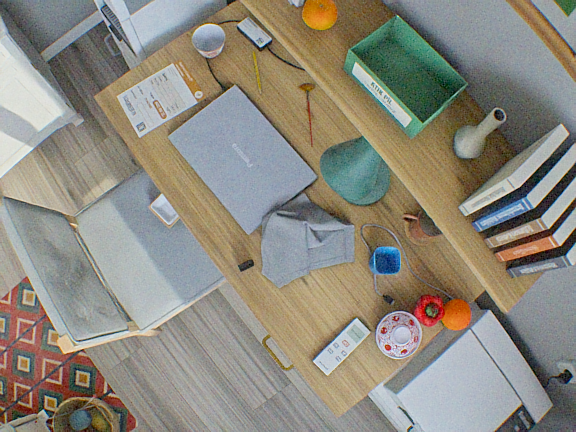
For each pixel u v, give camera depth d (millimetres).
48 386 1855
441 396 1195
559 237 580
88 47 2152
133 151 1277
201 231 1240
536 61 619
